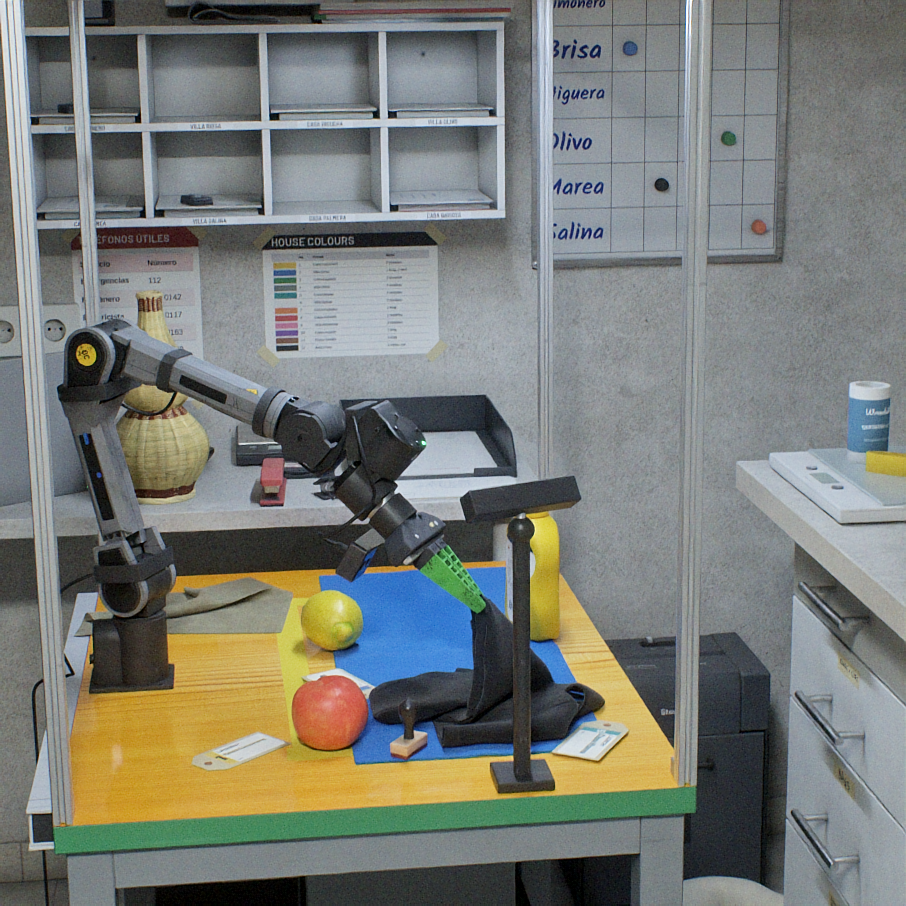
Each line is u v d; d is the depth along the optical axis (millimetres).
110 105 3020
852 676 2320
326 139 3073
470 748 2005
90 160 2500
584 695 2091
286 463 2914
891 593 1934
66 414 2166
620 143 3128
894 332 3272
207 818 1851
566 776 1939
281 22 3029
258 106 3048
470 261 3155
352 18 2819
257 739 2047
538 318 2641
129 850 1859
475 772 1953
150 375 2119
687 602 1864
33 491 1754
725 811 3144
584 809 1901
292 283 3126
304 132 3066
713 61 3115
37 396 1739
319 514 2708
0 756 3256
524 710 1901
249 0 2907
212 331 3130
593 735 2037
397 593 2561
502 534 2792
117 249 3080
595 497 3276
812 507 2276
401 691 2136
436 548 2063
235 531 3214
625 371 3230
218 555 3220
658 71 3108
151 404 2695
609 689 2191
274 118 2906
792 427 3289
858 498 2229
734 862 3168
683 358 1818
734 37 3110
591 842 1921
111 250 3079
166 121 2853
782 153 3160
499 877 2272
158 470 2693
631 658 3190
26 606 3200
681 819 1928
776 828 3455
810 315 3247
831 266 3231
